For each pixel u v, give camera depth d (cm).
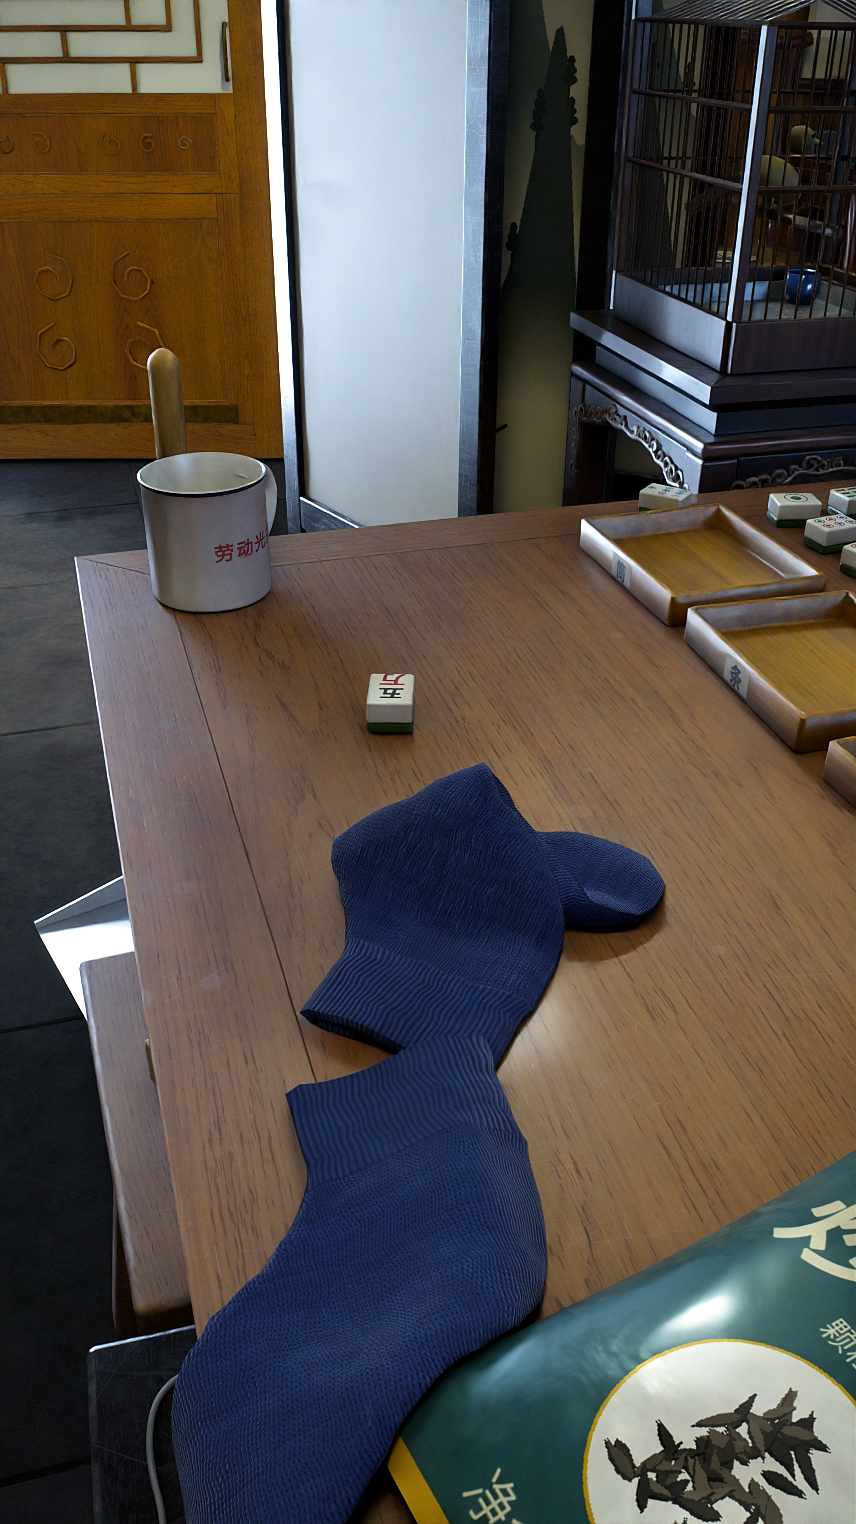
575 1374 33.8
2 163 306.0
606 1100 47.2
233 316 327.0
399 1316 36.8
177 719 71.5
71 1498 107.1
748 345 106.8
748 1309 35.0
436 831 55.3
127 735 69.9
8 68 295.1
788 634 80.9
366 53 127.6
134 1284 75.0
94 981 98.1
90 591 86.6
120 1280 114.6
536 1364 34.3
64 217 312.9
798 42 351.7
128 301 324.6
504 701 73.8
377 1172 42.5
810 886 58.8
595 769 67.5
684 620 82.6
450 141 121.7
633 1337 34.5
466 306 126.4
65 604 265.7
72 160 306.2
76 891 181.0
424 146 125.0
